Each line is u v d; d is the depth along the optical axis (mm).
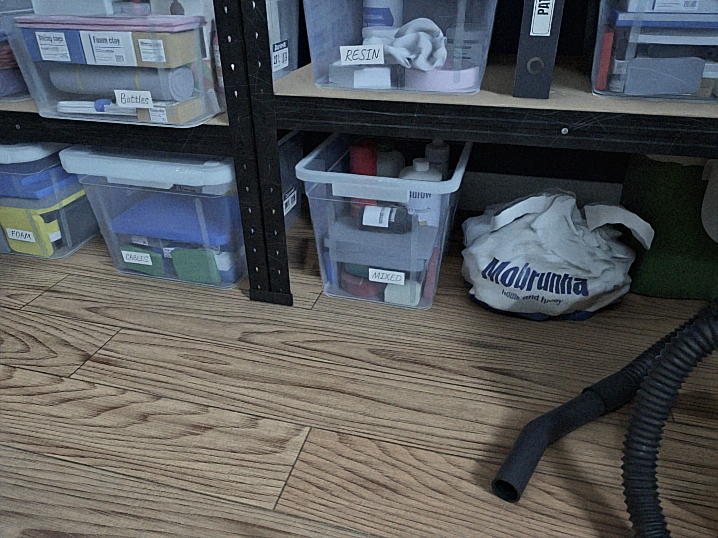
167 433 719
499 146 1262
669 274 954
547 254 880
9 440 711
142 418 743
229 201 1123
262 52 767
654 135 689
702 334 546
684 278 954
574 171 1245
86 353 867
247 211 905
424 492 636
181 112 818
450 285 1036
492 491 637
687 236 915
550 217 897
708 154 683
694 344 549
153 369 831
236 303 989
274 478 655
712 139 674
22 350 875
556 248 884
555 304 888
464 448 693
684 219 902
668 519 603
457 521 603
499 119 729
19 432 723
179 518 610
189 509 619
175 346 880
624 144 703
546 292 885
